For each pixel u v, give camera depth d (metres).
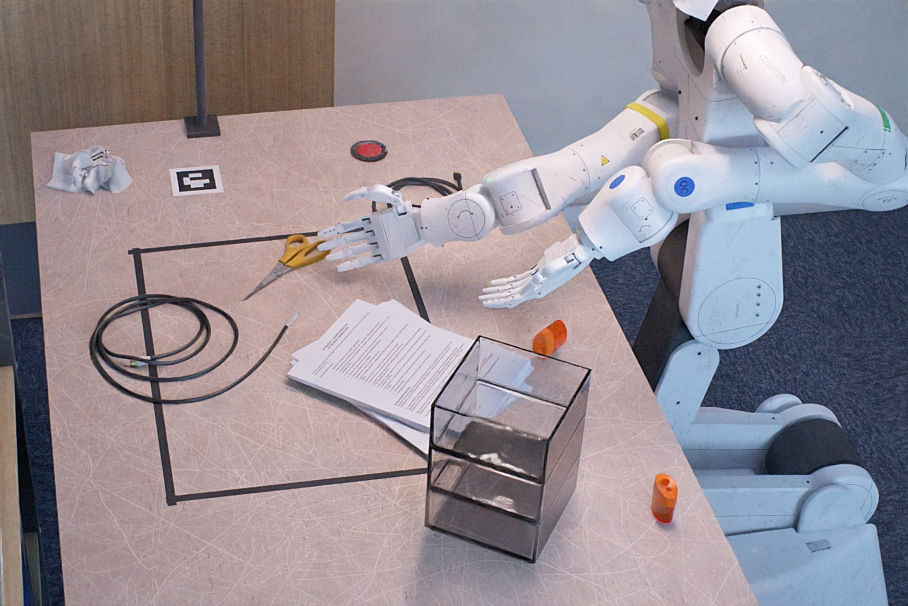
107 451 2.345
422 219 2.577
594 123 4.012
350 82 3.795
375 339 2.540
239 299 2.638
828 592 2.828
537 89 3.918
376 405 2.420
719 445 2.950
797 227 4.263
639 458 2.390
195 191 2.872
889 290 4.066
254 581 2.165
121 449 2.350
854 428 3.650
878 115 2.218
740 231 2.446
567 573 2.204
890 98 4.165
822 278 4.091
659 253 2.634
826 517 2.835
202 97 2.985
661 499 2.267
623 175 2.361
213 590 2.148
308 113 3.095
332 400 2.457
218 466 2.333
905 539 3.381
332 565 2.195
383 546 2.227
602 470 2.366
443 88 3.859
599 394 2.498
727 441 2.948
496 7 3.761
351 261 2.675
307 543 2.224
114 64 3.465
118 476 2.306
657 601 2.171
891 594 3.256
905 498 3.478
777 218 2.451
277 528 2.243
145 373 2.484
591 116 3.998
